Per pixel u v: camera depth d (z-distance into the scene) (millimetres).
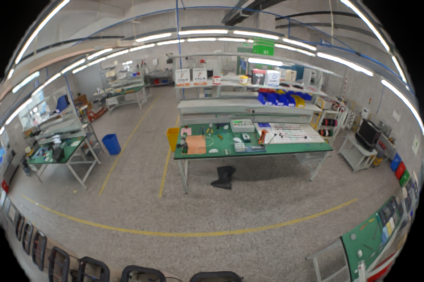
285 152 1723
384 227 574
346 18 1588
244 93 2240
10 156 1820
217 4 3613
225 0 3476
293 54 6562
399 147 1671
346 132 3645
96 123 4517
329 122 2083
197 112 2133
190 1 3486
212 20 5546
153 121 4187
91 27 3362
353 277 411
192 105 1854
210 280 961
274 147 1804
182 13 5188
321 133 2220
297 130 2106
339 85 4805
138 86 5045
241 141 1903
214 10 5142
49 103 4779
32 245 572
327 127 3837
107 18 3330
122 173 2586
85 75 6558
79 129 2144
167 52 6625
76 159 2941
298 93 2182
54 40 2283
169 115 4440
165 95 6142
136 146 3249
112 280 757
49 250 723
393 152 2051
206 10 5137
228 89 5370
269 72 1544
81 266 716
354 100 4047
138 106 5334
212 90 5383
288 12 3510
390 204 730
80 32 3305
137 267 852
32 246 560
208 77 5089
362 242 638
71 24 2102
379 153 1993
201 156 1712
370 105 3114
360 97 3618
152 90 7089
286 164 2649
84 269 731
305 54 6430
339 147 3008
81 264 713
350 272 480
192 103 1911
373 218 761
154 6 3465
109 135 2930
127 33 5512
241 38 5042
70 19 1685
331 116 4583
